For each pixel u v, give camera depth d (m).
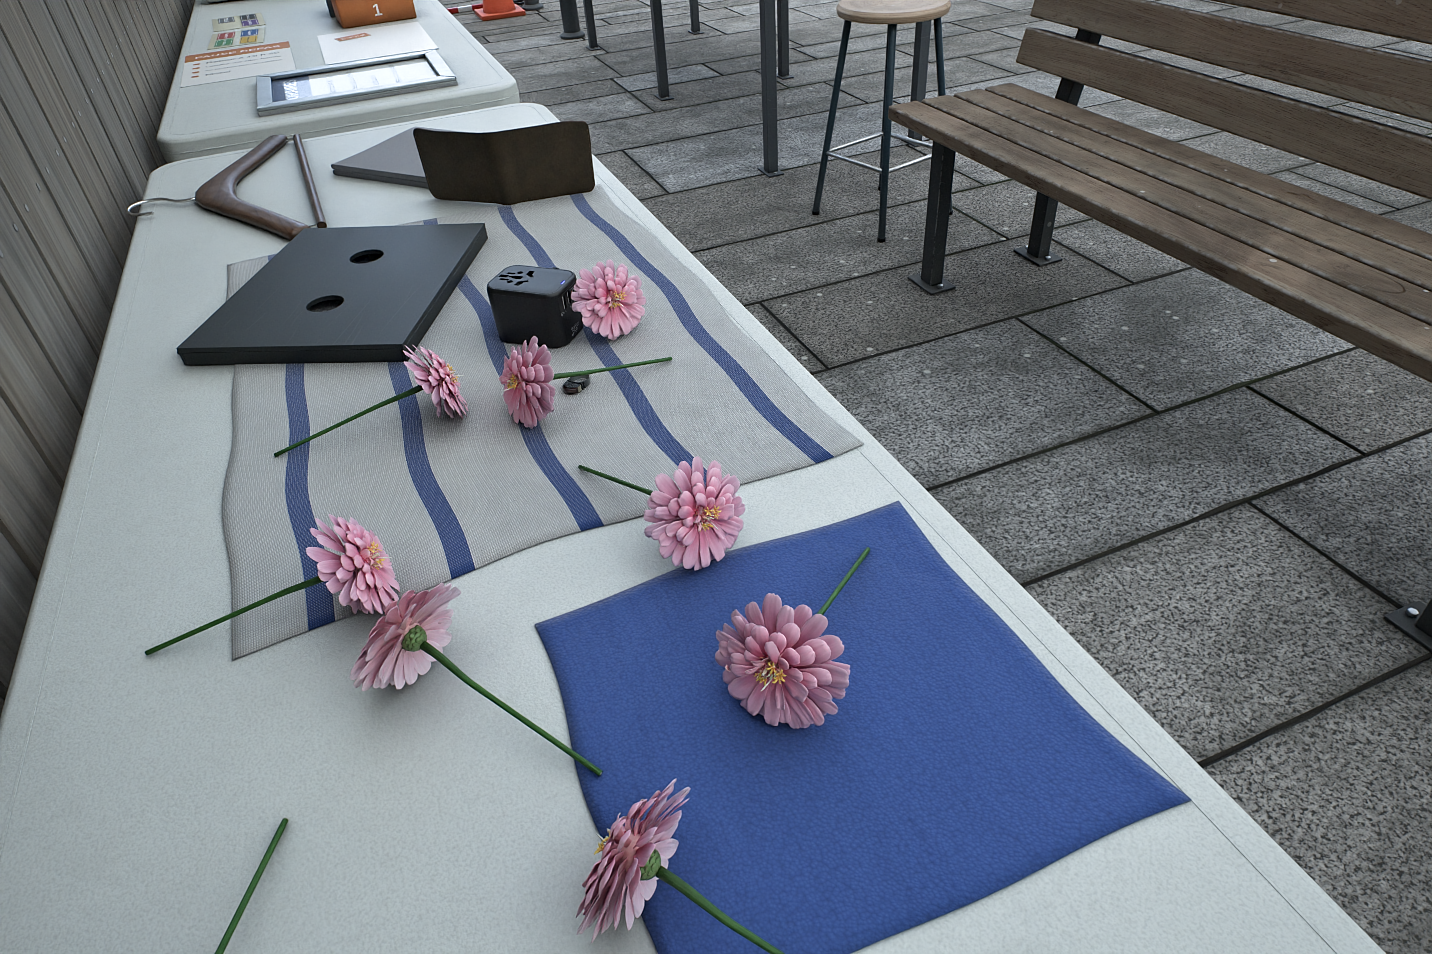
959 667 0.512
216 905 0.428
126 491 0.694
